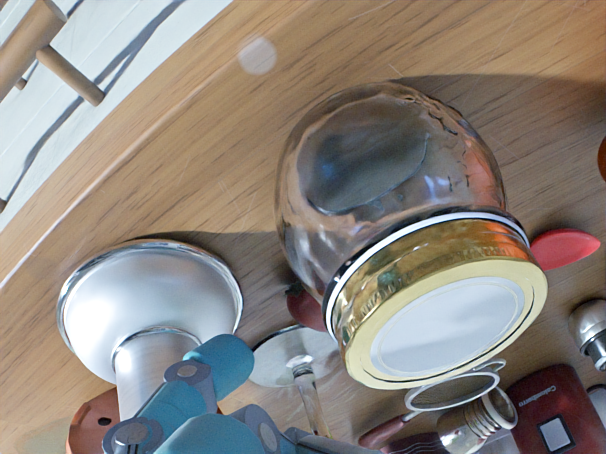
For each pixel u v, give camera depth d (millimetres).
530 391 452
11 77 176
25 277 161
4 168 253
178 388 139
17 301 170
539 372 452
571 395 441
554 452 426
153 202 157
